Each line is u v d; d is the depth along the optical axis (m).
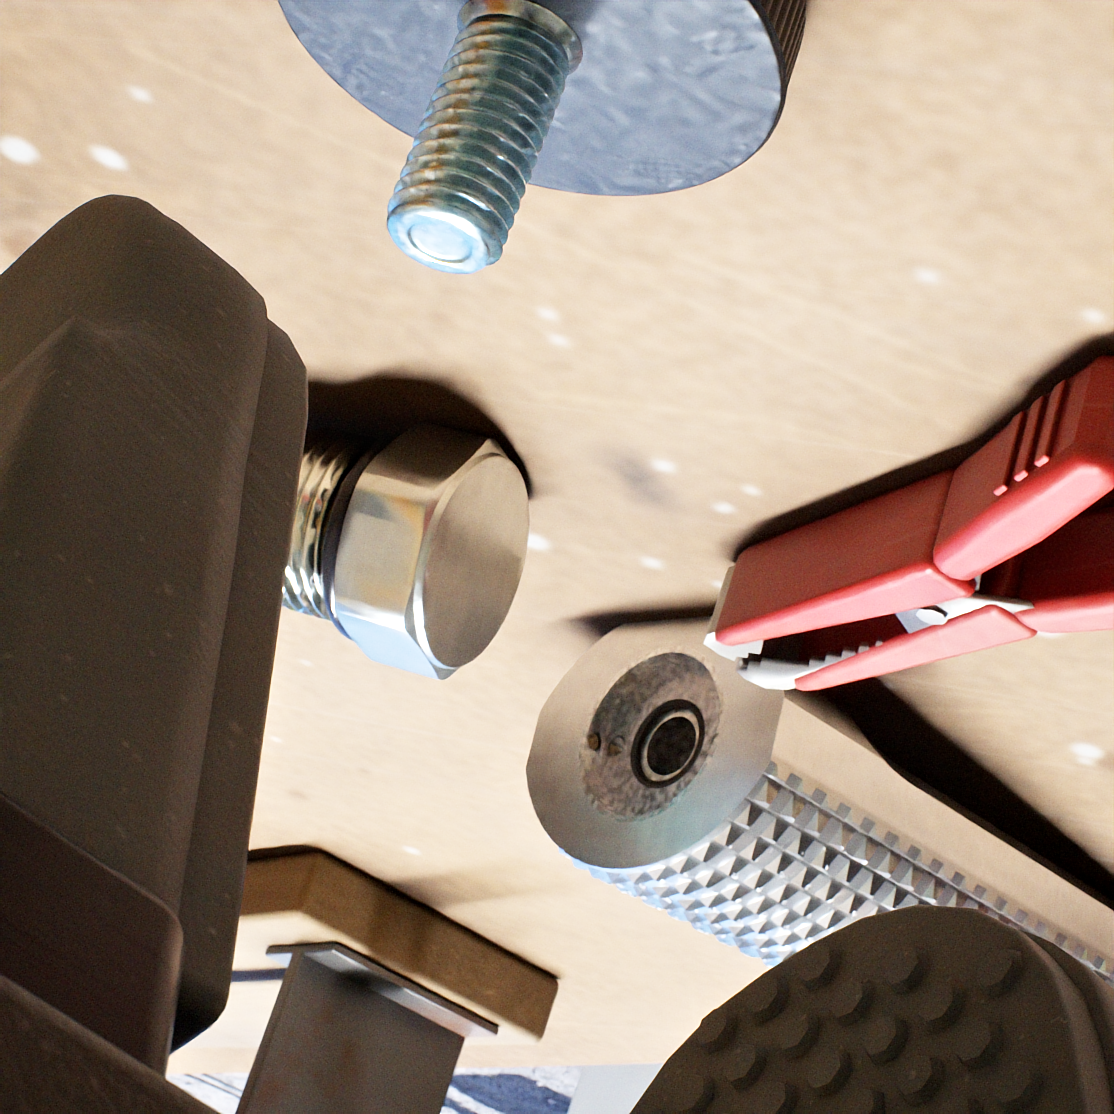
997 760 0.333
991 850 0.334
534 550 0.320
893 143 0.222
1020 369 0.248
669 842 0.309
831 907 0.322
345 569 0.287
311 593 0.294
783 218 0.238
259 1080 0.458
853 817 0.314
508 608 0.304
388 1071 0.474
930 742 0.335
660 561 0.312
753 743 0.306
